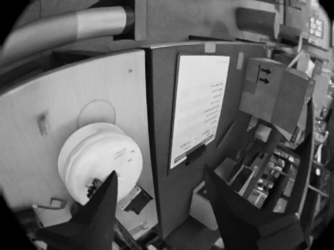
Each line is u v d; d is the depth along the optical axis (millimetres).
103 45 994
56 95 177
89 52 355
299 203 558
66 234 55
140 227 464
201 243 654
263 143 1330
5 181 132
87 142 198
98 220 85
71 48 835
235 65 514
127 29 223
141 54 253
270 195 1635
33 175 174
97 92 223
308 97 5362
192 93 385
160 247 2948
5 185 132
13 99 128
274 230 55
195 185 645
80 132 215
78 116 213
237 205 87
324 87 4646
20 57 125
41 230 51
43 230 51
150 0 1076
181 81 341
